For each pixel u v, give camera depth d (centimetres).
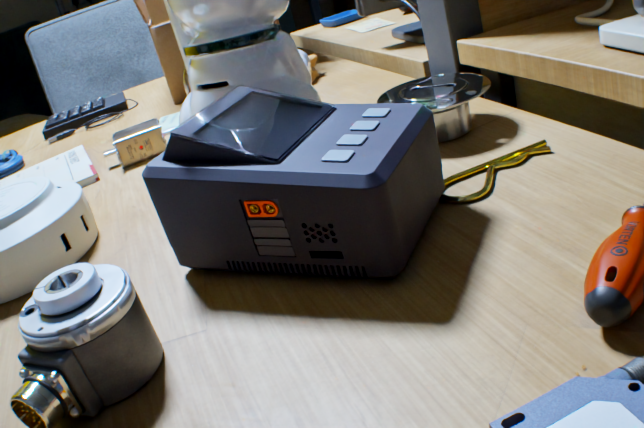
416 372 23.2
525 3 58.4
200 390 25.4
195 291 33.2
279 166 28.9
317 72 71.6
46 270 38.5
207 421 23.5
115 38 141.0
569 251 27.6
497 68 50.4
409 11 94.6
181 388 25.8
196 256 33.7
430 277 28.8
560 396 17.8
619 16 50.3
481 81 43.5
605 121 43.8
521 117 44.4
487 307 25.6
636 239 22.8
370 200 26.6
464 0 54.7
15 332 33.9
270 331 28.1
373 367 24.1
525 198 33.2
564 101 47.7
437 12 56.0
